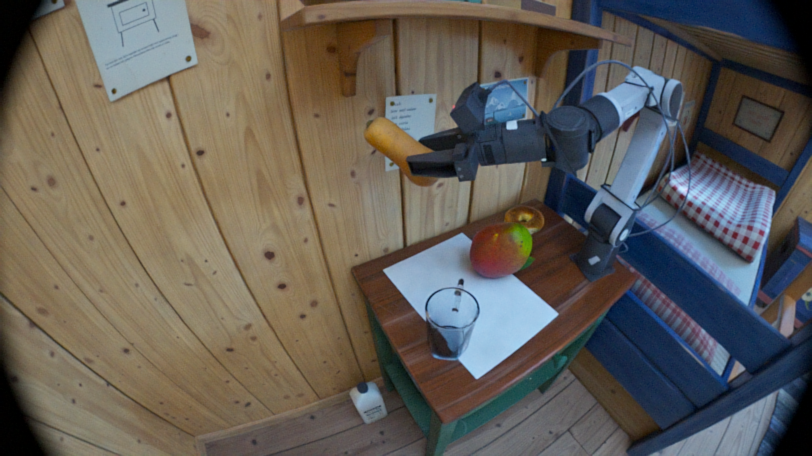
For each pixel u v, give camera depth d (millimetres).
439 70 512
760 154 1159
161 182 377
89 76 236
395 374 873
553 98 683
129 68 264
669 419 565
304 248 588
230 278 538
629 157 478
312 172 511
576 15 538
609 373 831
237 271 542
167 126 344
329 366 849
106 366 456
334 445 853
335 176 537
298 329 701
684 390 522
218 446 786
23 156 218
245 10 312
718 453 584
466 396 422
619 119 344
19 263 265
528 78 605
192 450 695
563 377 1012
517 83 601
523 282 602
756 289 743
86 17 194
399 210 657
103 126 281
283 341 700
